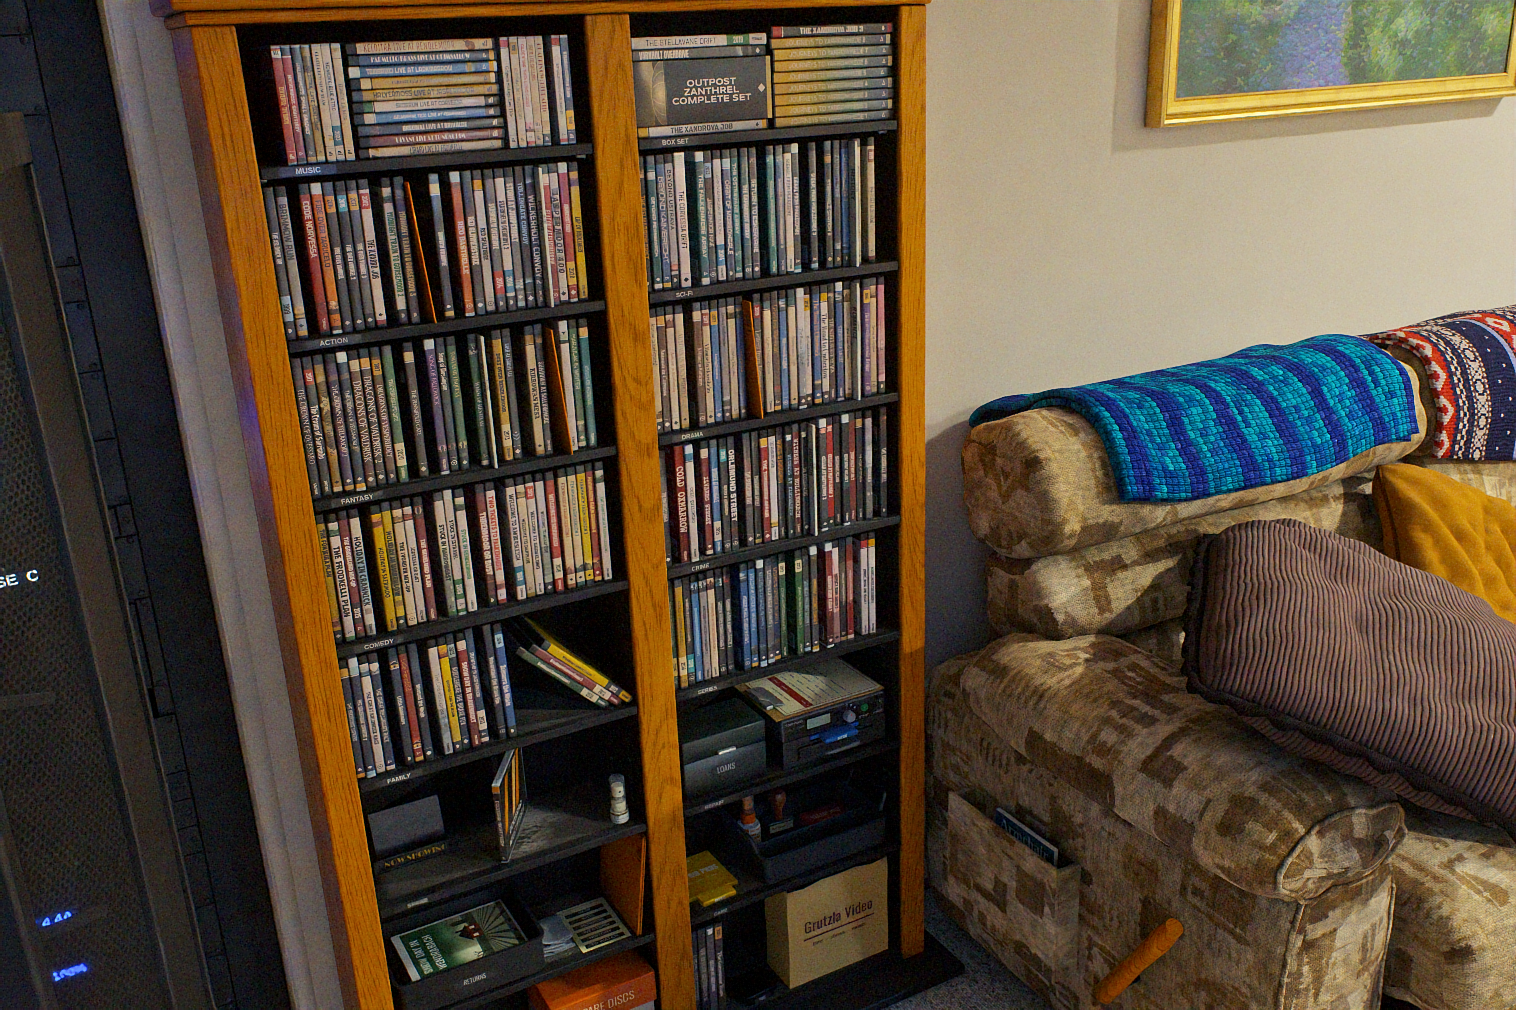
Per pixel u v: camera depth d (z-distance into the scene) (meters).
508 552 1.741
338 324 1.536
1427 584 1.890
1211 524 2.144
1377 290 2.722
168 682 1.832
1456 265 2.826
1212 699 1.574
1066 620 1.999
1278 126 2.456
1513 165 2.827
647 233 1.695
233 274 1.453
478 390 1.638
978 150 2.142
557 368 1.665
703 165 1.702
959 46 2.070
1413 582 1.881
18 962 0.522
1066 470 1.964
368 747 1.699
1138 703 1.794
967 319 2.226
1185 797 1.642
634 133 1.631
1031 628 2.030
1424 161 2.683
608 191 1.635
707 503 1.851
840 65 1.758
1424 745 1.523
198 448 1.672
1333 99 2.462
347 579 1.626
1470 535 2.182
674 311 1.740
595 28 1.571
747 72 1.692
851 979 2.231
